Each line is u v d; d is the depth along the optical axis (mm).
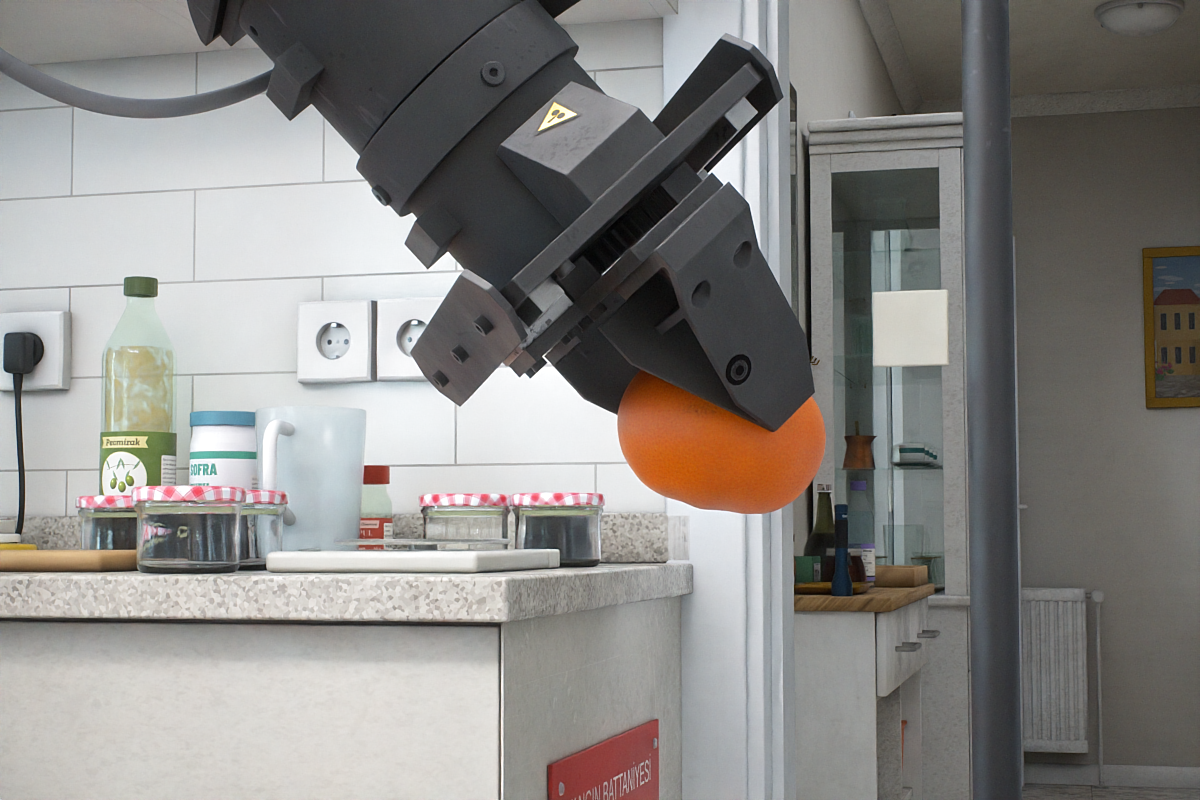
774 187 1869
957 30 6102
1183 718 6771
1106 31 6118
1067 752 6741
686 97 469
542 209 441
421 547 1458
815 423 458
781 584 1842
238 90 466
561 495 1575
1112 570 6867
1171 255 6860
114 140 2004
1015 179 7046
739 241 416
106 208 2001
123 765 1315
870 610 3192
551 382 1862
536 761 1320
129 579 1290
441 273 1899
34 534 1990
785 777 1839
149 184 1990
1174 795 6548
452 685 1257
